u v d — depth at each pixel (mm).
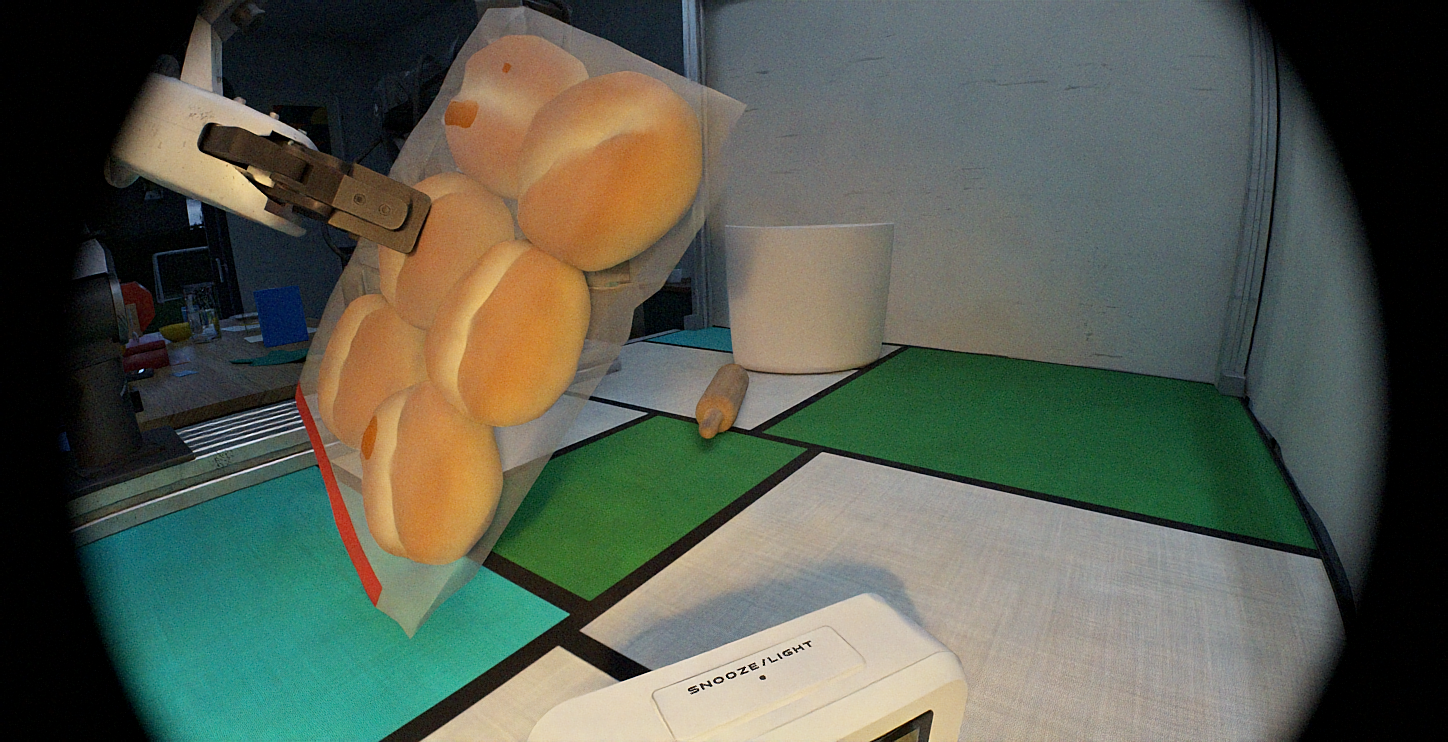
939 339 927
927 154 861
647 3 2849
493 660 277
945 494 440
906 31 825
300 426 498
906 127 868
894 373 787
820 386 733
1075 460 493
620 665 275
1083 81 709
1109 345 788
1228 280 679
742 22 962
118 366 396
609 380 781
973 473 474
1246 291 648
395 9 3734
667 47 2855
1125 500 418
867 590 328
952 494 439
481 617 309
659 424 606
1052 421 590
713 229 1121
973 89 793
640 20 2902
